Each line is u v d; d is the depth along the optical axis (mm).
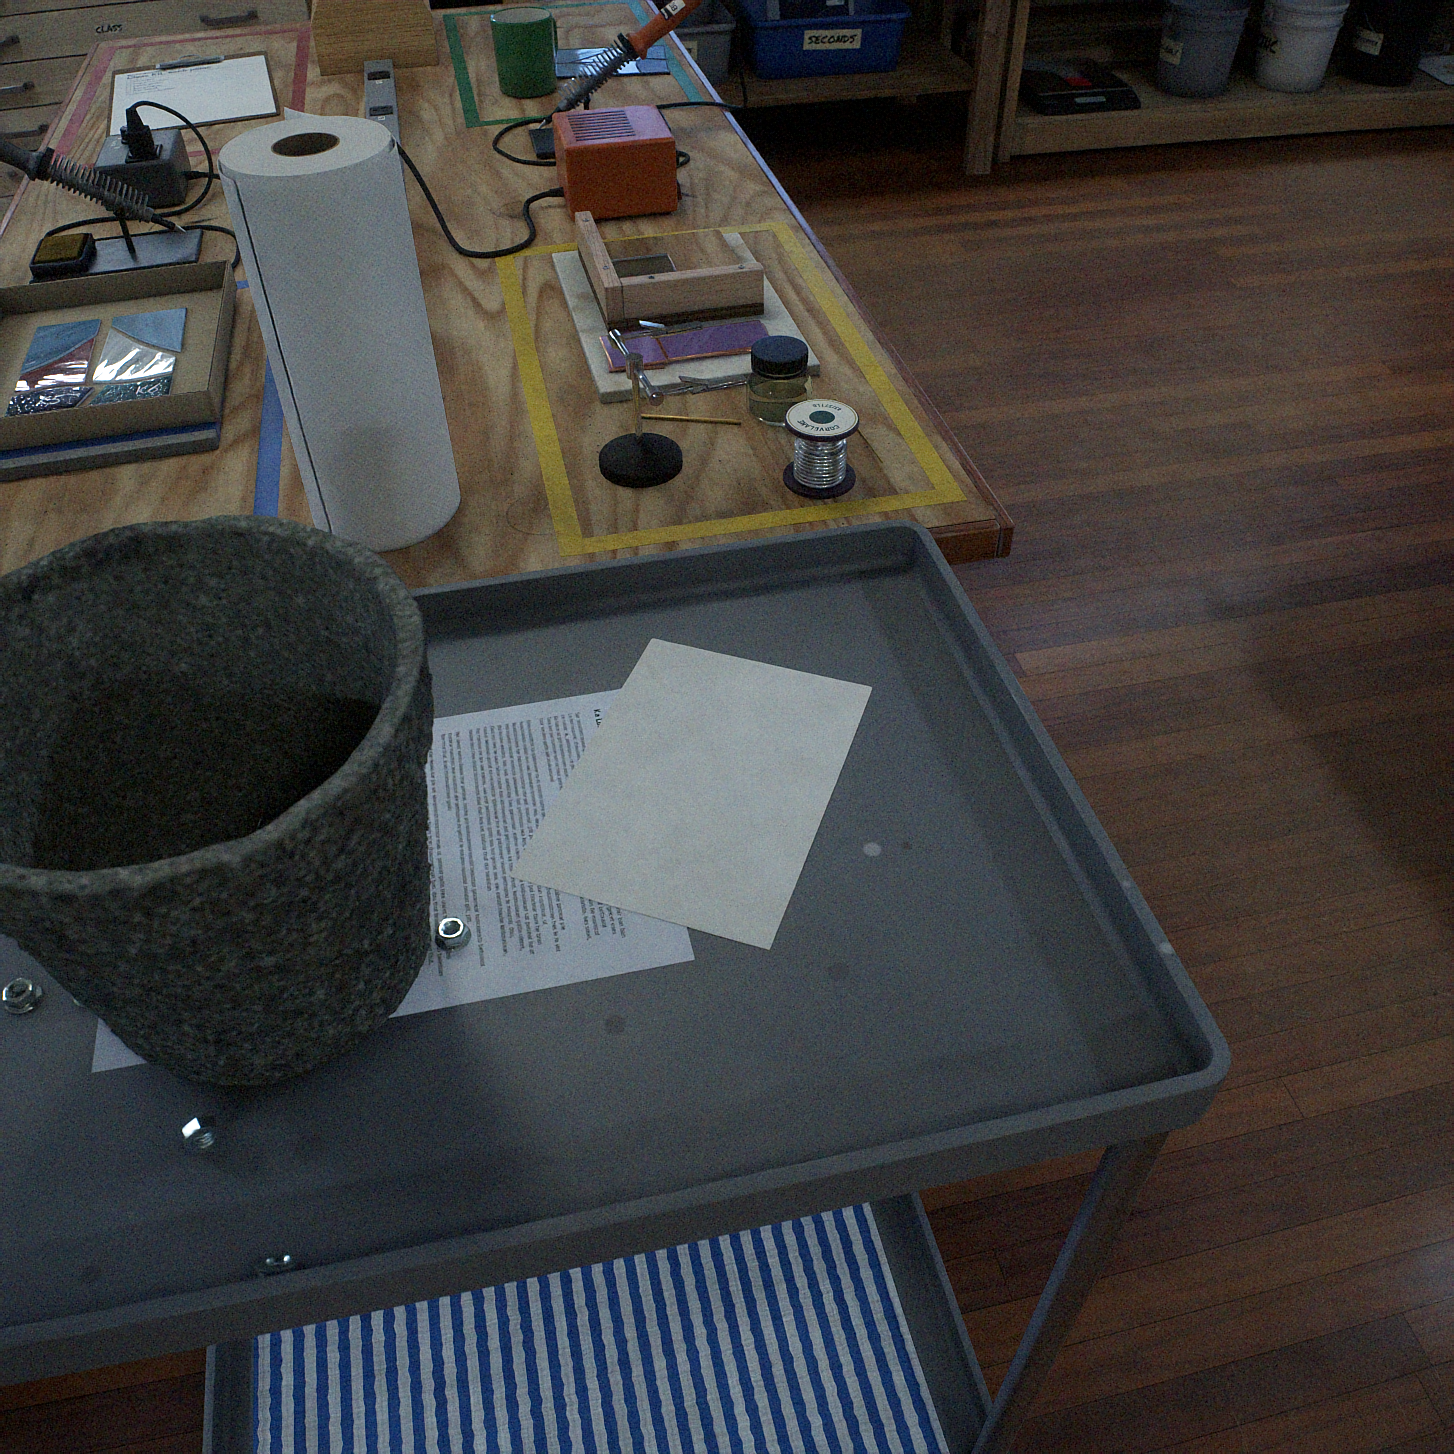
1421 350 2779
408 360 864
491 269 1297
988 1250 1340
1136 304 2937
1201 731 1908
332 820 462
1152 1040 603
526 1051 603
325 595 578
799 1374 1091
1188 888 1691
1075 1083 587
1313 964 1599
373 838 492
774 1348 1108
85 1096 586
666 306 1160
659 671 798
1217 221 3291
